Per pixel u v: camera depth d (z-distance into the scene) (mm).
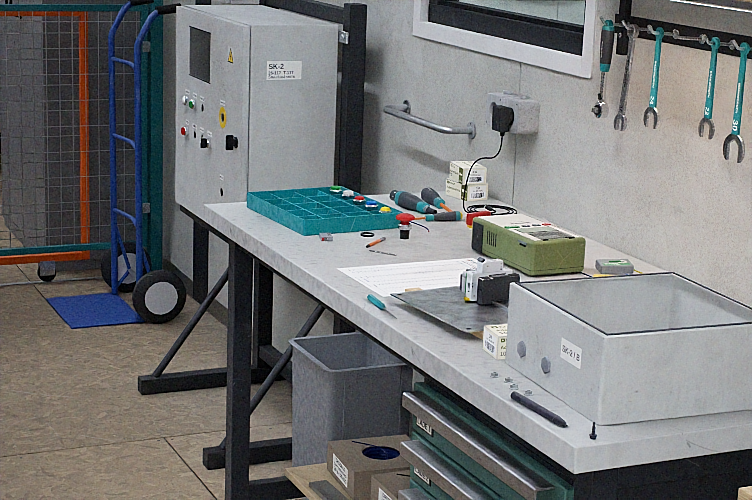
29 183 6415
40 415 4614
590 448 2069
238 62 4093
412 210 3476
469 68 3745
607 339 2110
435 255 3075
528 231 2989
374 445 3638
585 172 3294
